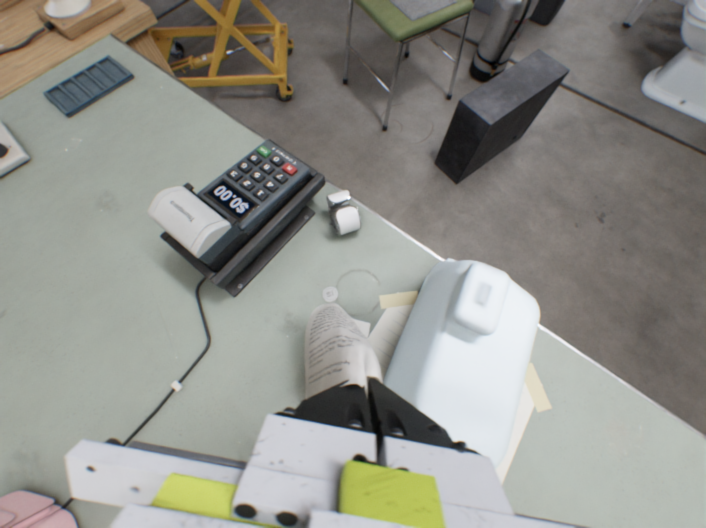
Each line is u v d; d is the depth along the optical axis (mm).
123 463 93
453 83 1478
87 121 513
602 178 1393
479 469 105
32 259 420
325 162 1419
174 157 486
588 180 1389
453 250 1255
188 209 309
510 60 1695
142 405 353
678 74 1473
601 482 328
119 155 487
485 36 1455
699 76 1434
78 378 363
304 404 125
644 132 1497
